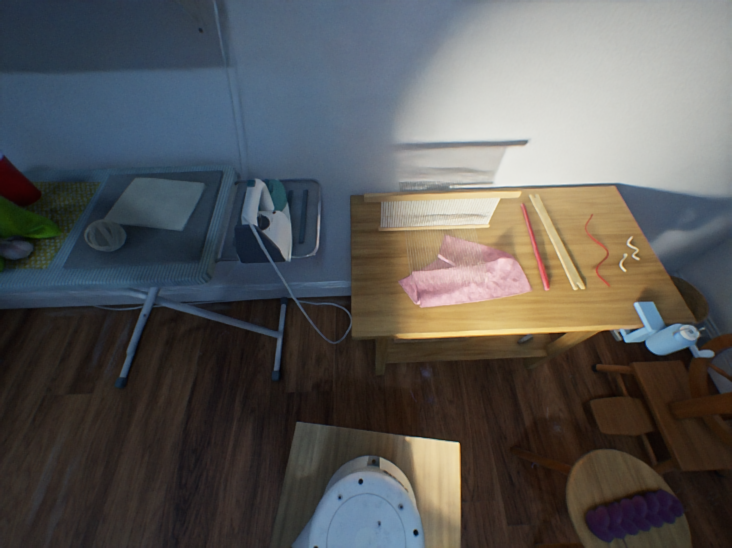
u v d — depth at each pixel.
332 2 0.609
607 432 1.243
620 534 0.775
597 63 0.726
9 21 0.614
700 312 1.435
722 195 1.134
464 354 1.288
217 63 0.694
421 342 1.314
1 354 1.519
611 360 1.491
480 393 1.419
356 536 0.406
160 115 0.791
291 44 0.668
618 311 0.813
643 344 1.530
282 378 1.456
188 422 1.363
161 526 1.182
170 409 1.390
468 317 0.806
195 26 0.630
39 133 0.819
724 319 1.399
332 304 1.643
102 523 1.187
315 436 0.720
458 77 0.741
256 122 0.817
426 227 0.905
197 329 1.579
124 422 1.364
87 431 1.346
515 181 1.034
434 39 0.671
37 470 1.275
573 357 1.499
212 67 0.700
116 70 0.697
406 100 0.783
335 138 0.868
